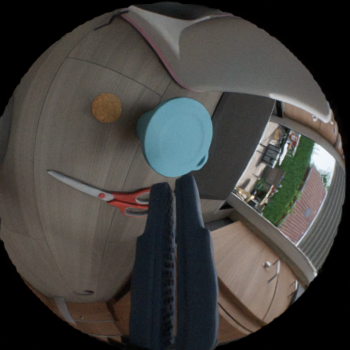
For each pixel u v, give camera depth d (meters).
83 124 0.122
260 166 3.342
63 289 0.280
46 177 0.121
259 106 0.279
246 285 0.189
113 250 0.285
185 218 0.051
